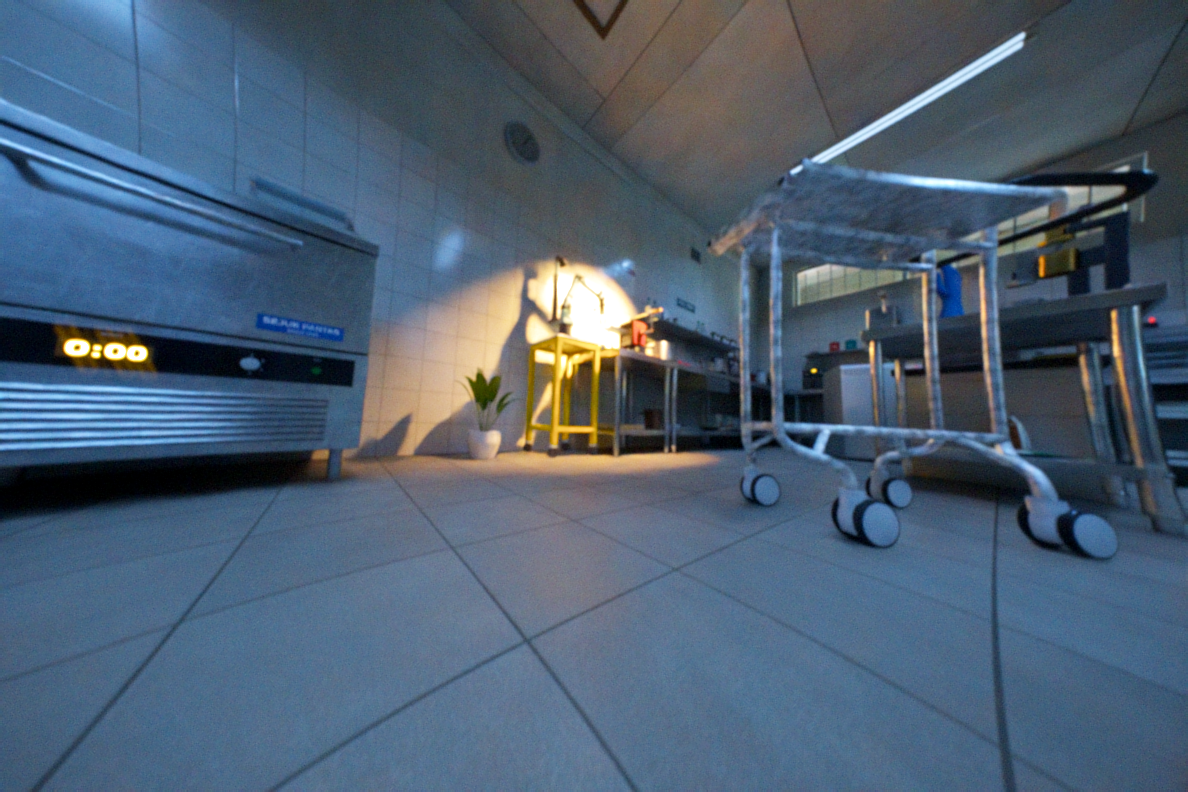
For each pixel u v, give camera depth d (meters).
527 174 2.512
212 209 0.959
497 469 1.481
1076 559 0.816
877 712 0.317
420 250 1.975
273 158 1.604
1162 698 0.416
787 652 0.372
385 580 0.478
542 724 0.271
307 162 1.676
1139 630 0.548
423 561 0.538
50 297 0.822
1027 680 0.395
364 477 1.200
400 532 0.664
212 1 1.565
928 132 3.039
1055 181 1.014
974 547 0.803
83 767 0.275
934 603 0.520
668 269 3.704
